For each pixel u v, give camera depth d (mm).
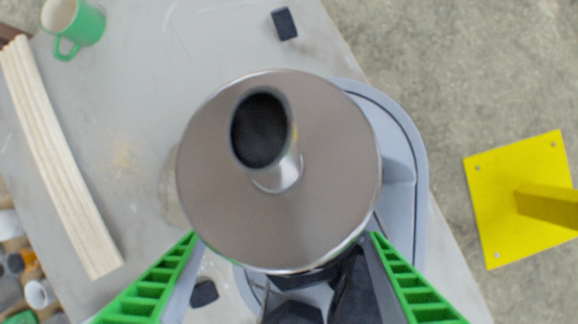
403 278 116
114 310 97
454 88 1408
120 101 634
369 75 1437
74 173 581
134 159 631
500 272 1386
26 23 1576
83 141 641
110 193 635
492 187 1380
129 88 633
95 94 639
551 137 1358
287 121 79
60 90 646
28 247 692
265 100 73
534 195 1209
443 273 586
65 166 577
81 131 641
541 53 1373
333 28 604
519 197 1331
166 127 626
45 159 581
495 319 1384
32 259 675
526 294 1373
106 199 636
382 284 120
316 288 305
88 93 640
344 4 1446
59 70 647
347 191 102
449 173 1408
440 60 1413
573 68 1360
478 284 1393
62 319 669
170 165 606
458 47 1407
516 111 1385
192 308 571
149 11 631
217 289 617
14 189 655
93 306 638
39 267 704
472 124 1401
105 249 570
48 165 581
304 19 608
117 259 574
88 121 640
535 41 1377
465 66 1404
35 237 650
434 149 1414
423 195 298
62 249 644
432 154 1414
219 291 617
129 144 632
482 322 578
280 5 611
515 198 1367
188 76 624
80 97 642
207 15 622
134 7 634
